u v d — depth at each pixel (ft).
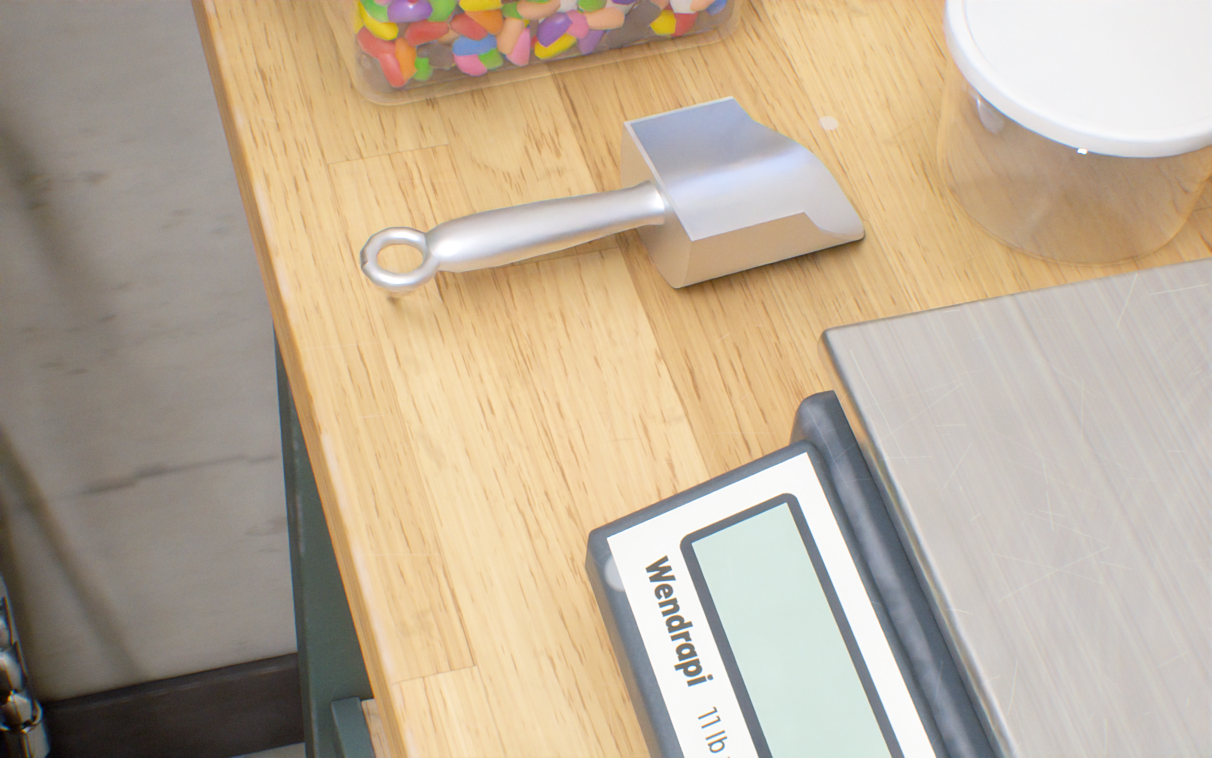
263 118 2.704
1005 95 2.466
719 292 2.584
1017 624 2.044
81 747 5.188
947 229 2.669
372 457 2.409
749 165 2.680
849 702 2.070
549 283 2.575
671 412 2.474
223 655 5.129
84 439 4.398
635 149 2.560
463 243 2.449
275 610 5.048
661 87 2.781
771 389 2.503
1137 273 2.319
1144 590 2.076
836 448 2.245
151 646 5.019
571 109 2.747
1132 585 2.078
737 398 2.492
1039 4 2.570
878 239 2.651
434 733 2.211
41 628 4.846
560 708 2.238
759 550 2.177
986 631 2.037
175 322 4.212
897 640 2.096
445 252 2.446
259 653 5.165
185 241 4.052
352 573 2.360
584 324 2.541
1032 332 2.258
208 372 4.350
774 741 2.072
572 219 2.491
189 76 3.748
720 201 2.660
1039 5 2.569
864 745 2.044
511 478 2.405
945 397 2.199
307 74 2.754
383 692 2.292
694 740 2.098
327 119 2.710
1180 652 2.036
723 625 2.148
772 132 2.675
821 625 2.118
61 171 3.829
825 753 2.051
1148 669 2.023
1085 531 2.112
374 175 2.659
